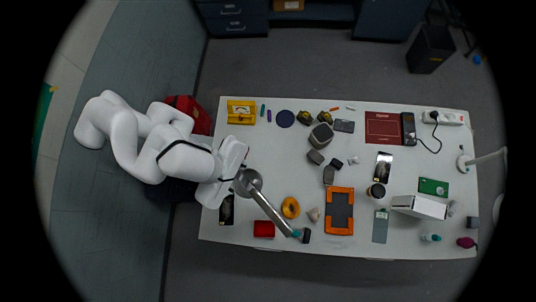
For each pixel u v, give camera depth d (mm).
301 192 969
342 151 995
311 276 1600
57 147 797
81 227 931
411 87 1890
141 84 1326
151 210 1520
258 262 1668
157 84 1494
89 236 979
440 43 1708
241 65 2139
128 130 498
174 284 1687
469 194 877
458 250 824
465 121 954
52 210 767
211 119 1995
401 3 1516
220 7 1782
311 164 996
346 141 1005
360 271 1568
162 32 1472
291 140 1035
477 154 1668
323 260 1621
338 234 908
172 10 1550
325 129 926
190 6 1807
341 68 2011
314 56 2075
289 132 1046
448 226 857
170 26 1558
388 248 869
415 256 846
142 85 1337
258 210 970
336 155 994
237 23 1956
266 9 1895
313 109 1062
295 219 943
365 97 1913
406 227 881
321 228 922
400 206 824
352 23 1978
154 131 439
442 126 970
